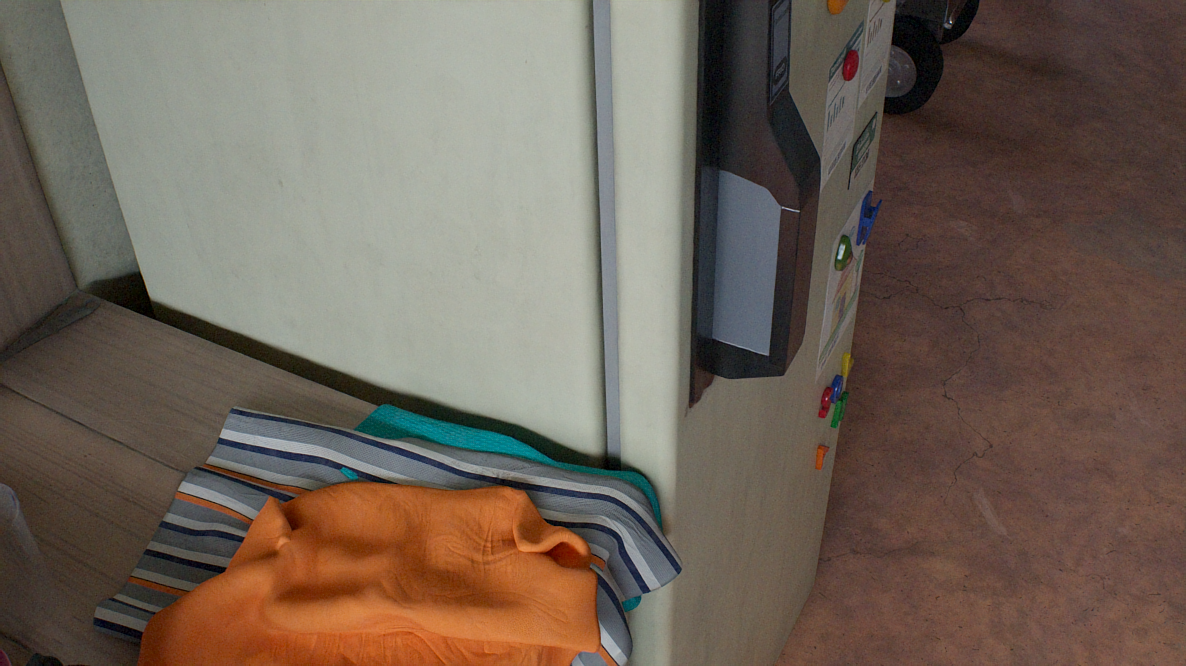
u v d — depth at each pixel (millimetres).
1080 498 2105
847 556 2035
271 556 876
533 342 964
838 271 1359
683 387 948
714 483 1125
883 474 2171
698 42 765
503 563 903
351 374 1111
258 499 964
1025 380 2337
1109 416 2255
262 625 872
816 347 1370
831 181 1206
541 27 773
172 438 1031
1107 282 2555
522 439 1049
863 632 1916
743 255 899
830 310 1379
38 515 964
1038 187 2828
